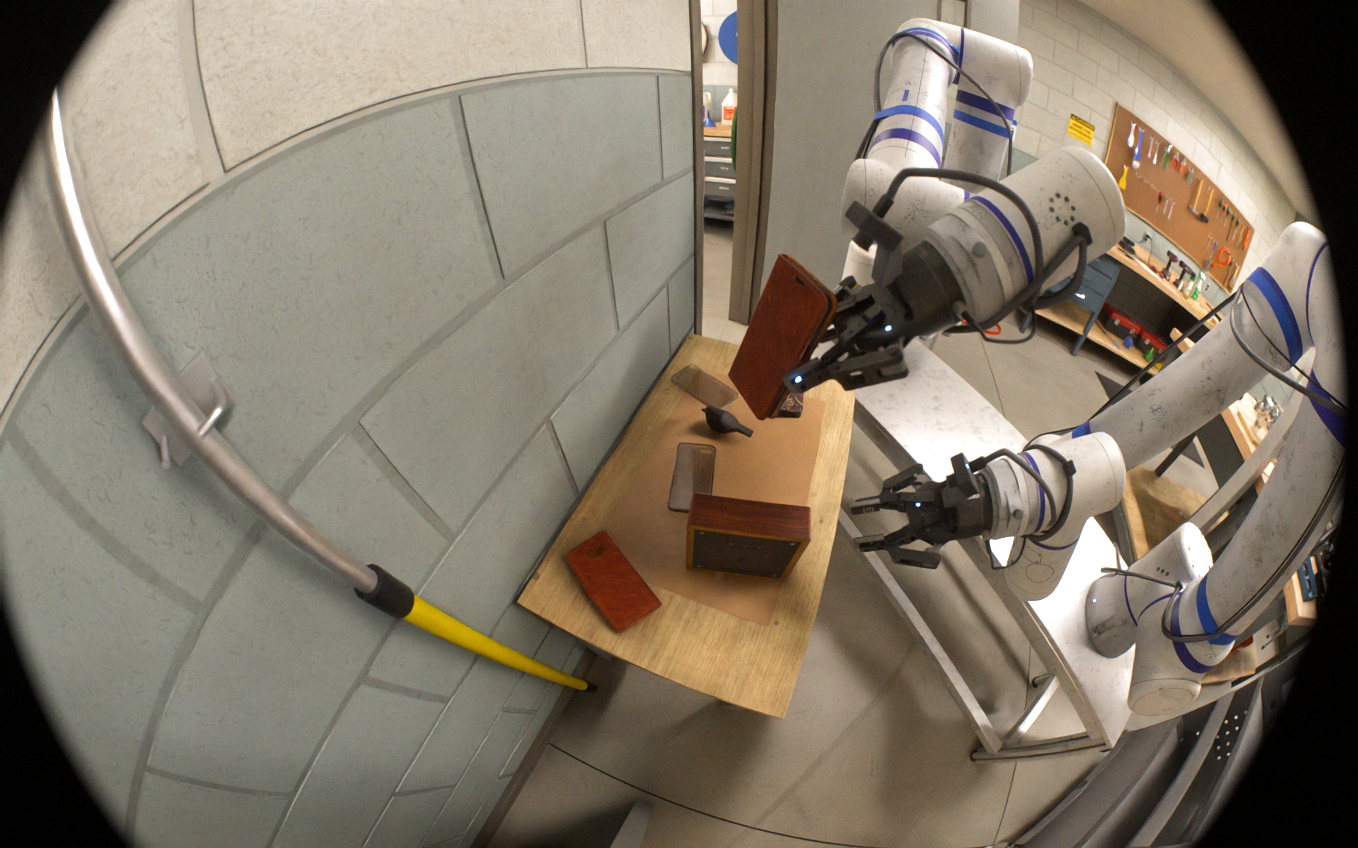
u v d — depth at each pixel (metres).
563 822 0.636
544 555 0.602
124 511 0.069
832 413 0.759
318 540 0.189
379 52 0.149
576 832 0.616
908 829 0.510
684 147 0.648
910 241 0.341
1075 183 0.148
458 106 0.237
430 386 0.321
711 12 1.916
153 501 0.092
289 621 0.198
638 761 0.771
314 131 0.143
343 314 0.219
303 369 0.199
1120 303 1.721
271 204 0.138
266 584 0.180
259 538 0.177
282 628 0.190
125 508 0.070
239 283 0.136
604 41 0.345
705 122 2.252
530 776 0.727
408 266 0.260
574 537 0.602
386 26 0.139
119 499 0.066
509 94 0.275
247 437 0.164
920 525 0.373
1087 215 0.150
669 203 0.668
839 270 1.571
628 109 0.450
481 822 0.538
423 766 0.363
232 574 0.152
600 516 0.628
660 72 0.484
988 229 0.203
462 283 0.320
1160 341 1.415
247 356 0.155
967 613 0.938
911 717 0.757
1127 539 0.761
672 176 0.649
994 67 0.344
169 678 0.074
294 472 0.204
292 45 0.090
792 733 0.795
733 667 0.453
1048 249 0.180
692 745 0.799
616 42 0.364
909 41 0.383
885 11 0.723
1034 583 0.337
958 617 0.936
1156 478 0.867
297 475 0.209
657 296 0.744
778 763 0.739
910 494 0.403
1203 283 0.913
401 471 0.309
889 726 0.755
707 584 0.539
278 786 0.135
